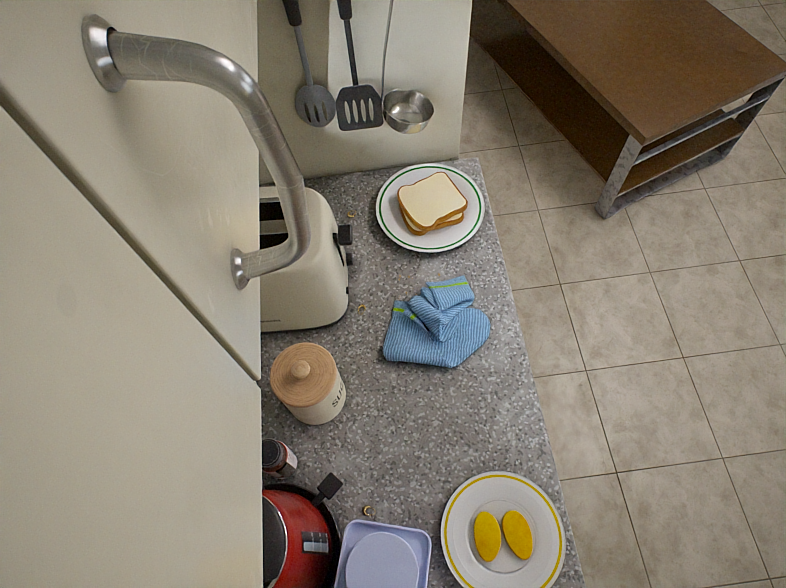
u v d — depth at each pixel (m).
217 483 0.206
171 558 0.160
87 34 0.148
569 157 2.189
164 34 0.213
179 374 0.184
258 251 0.266
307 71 0.807
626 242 1.998
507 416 0.820
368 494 0.779
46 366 0.115
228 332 0.245
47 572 0.107
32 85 0.123
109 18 0.166
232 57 0.325
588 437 1.686
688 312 1.861
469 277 0.931
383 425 0.823
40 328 0.114
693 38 1.833
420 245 0.947
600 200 1.999
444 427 0.817
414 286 0.928
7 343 0.104
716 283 1.906
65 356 0.122
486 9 2.373
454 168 1.019
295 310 0.822
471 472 0.786
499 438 0.806
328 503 0.775
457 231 0.961
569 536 0.742
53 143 0.129
